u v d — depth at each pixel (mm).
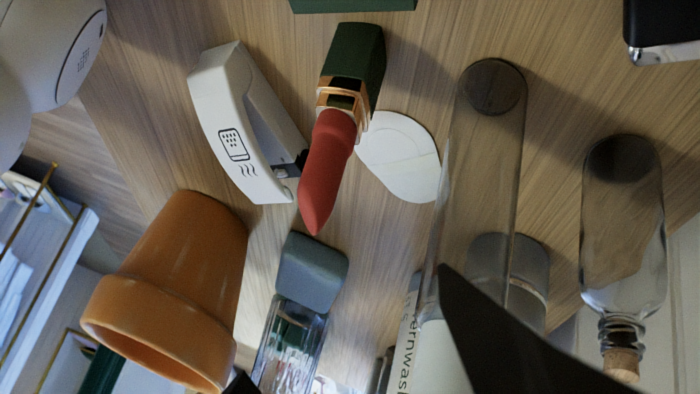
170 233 416
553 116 243
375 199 357
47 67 235
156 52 310
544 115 244
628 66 207
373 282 471
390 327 550
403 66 251
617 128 235
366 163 324
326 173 206
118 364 4383
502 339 55
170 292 381
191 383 476
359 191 356
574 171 267
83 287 4734
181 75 320
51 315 4596
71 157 2820
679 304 294
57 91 248
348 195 365
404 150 299
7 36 220
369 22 237
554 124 246
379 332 575
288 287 481
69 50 241
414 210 351
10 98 221
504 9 207
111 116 393
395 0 192
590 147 250
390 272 442
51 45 232
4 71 221
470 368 54
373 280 468
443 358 171
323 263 431
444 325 177
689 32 171
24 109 232
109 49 324
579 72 218
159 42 301
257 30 266
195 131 368
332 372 802
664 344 298
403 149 298
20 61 226
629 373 196
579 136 247
